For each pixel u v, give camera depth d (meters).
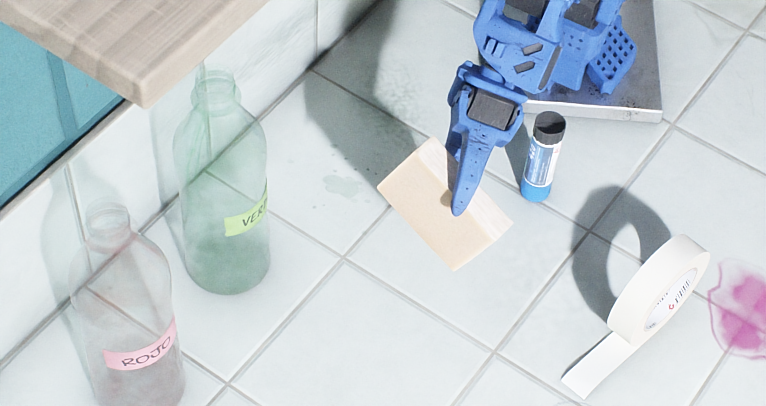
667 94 1.259
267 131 1.206
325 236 1.143
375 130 1.214
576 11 1.129
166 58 0.665
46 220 1.003
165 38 0.672
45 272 1.041
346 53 1.266
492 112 0.959
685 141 1.227
